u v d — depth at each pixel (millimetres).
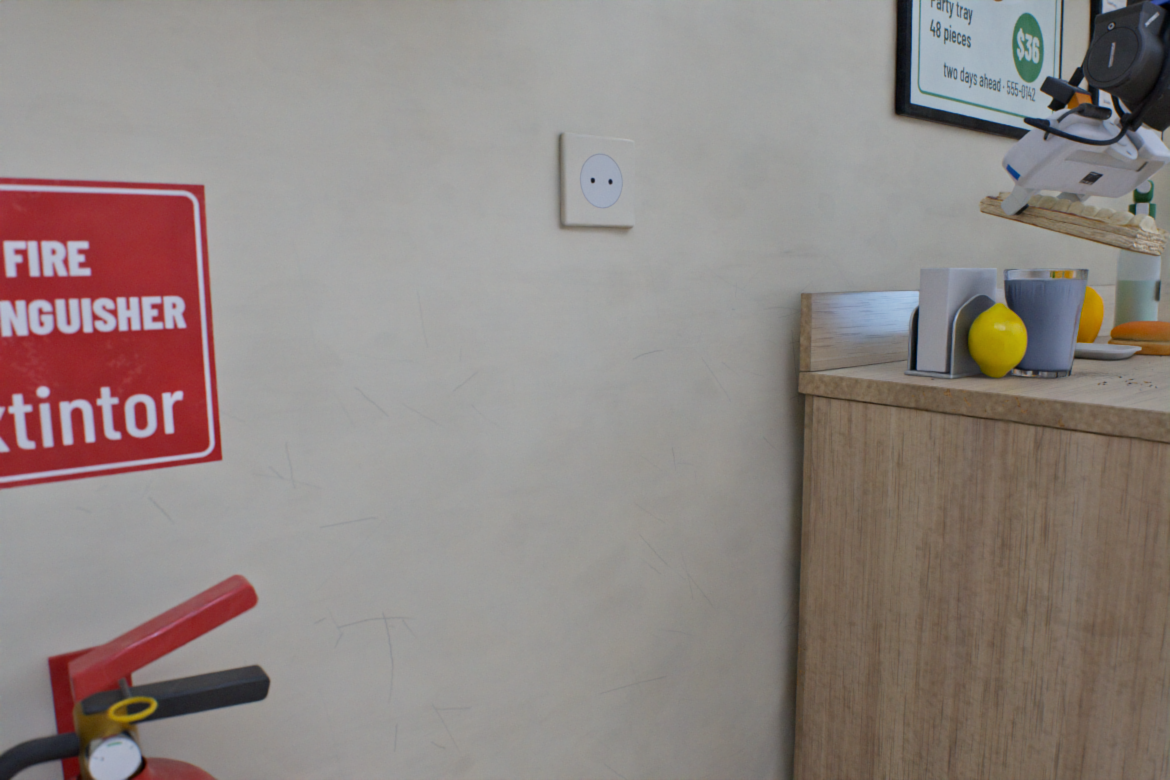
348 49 631
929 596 840
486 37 700
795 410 993
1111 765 706
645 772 903
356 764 694
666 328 856
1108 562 697
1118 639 694
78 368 543
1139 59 685
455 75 687
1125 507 682
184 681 522
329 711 675
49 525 542
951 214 1159
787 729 1050
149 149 556
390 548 694
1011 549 766
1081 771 727
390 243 668
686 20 831
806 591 979
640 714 889
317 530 655
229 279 596
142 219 557
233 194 592
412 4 658
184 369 583
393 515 693
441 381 708
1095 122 753
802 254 973
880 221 1059
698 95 851
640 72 803
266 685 540
